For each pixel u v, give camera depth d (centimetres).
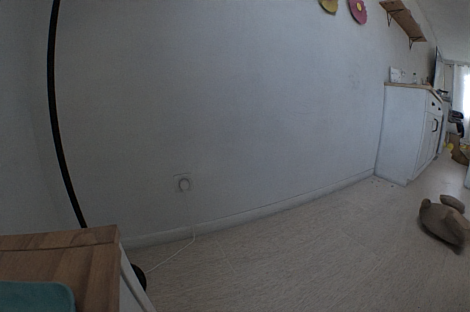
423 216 72.8
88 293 12.3
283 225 93.9
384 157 139.4
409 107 109.1
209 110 72.9
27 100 39.0
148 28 53.2
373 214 94.3
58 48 40.4
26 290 8.1
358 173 138.9
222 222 90.0
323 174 115.6
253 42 71.2
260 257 73.1
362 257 65.0
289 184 103.9
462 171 141.9
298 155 100.4
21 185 35.1
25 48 31.8
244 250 77.5
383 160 140.7
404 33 131.8
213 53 66.3
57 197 54.3
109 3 43.2
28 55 34.6
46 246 16.4
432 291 35.8
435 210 69.0
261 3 66.4
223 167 83.0
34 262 13.1
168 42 58.1
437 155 218.6
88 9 40.4
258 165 90.7
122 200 67.6
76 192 57.9
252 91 78.1
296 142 97.0
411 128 110.9
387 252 63.8
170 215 78.6
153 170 70.1
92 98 52.6
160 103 64.1
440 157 206.8
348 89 105.1
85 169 57.9
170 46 58.9
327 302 48.2
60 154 35.5
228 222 91.5
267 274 64.0
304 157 102.9
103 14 43.9
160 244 79.0
